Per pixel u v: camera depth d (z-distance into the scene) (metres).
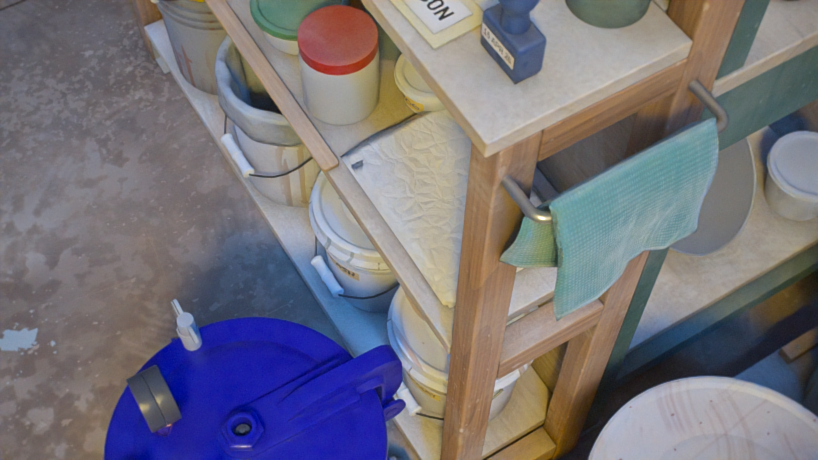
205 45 1.720
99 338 1.697
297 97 1.310
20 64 1.983
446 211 1.213
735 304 1.572
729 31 0.851
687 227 0.924
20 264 1.765
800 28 0.973
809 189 1.562
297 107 1.295
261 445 1.180
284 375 1.232
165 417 1.146
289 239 1.687
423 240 1.194
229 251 1.780
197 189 1.843
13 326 1.707
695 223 0.931
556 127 0.818
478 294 0.982
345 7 1.245
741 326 1.715
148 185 1.847
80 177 1.854
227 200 1.832
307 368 1.242
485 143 0.782
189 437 1.191
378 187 1.230
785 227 1.622
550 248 0.901
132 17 2.044
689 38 0.834
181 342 1.266
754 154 1.691
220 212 1.819
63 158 1.875
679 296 1.560
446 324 1.153
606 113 0.844
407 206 1.216
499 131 0.786
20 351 1.684
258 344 1.261
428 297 1.170
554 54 0.824
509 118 0.792
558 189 1.241
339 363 1.231
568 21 0.842
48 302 1.729
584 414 1.487
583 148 1.144
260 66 1.327
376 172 1.240
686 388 1.256
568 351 1.340
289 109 1.293
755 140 1.705
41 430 1.618
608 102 0.832
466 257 0.965
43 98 1.942
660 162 0.833
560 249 0.826
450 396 1.222
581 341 1.290
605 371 1.437
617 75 0.814
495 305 1.019
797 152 1.595
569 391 1.398
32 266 1.763
